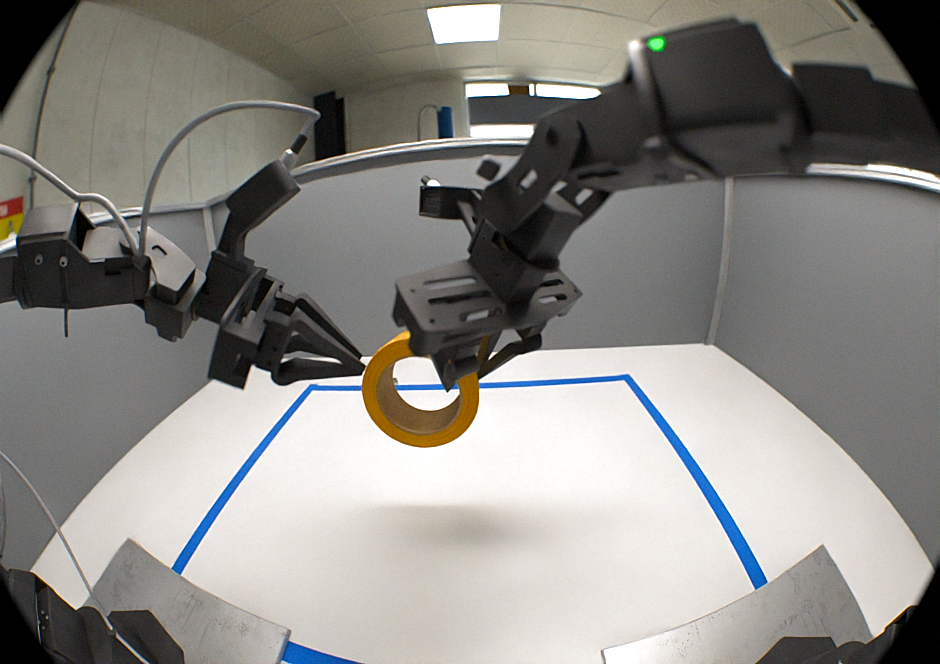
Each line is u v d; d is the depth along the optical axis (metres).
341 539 0.320
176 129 0.995
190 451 0.442
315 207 0.687
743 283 0.616
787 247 0.429
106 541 0.181
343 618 0.220
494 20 1.511
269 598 0.222
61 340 0.230
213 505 0.334
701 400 0.530
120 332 0.406
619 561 0.267
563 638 0.196
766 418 0.427
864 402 0.223
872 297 0.201
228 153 1.546
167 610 0.145
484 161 0.140
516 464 0.443
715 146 0.061
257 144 1.848
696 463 0.379
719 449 0.392
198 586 0.197
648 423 0.494
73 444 0.234
